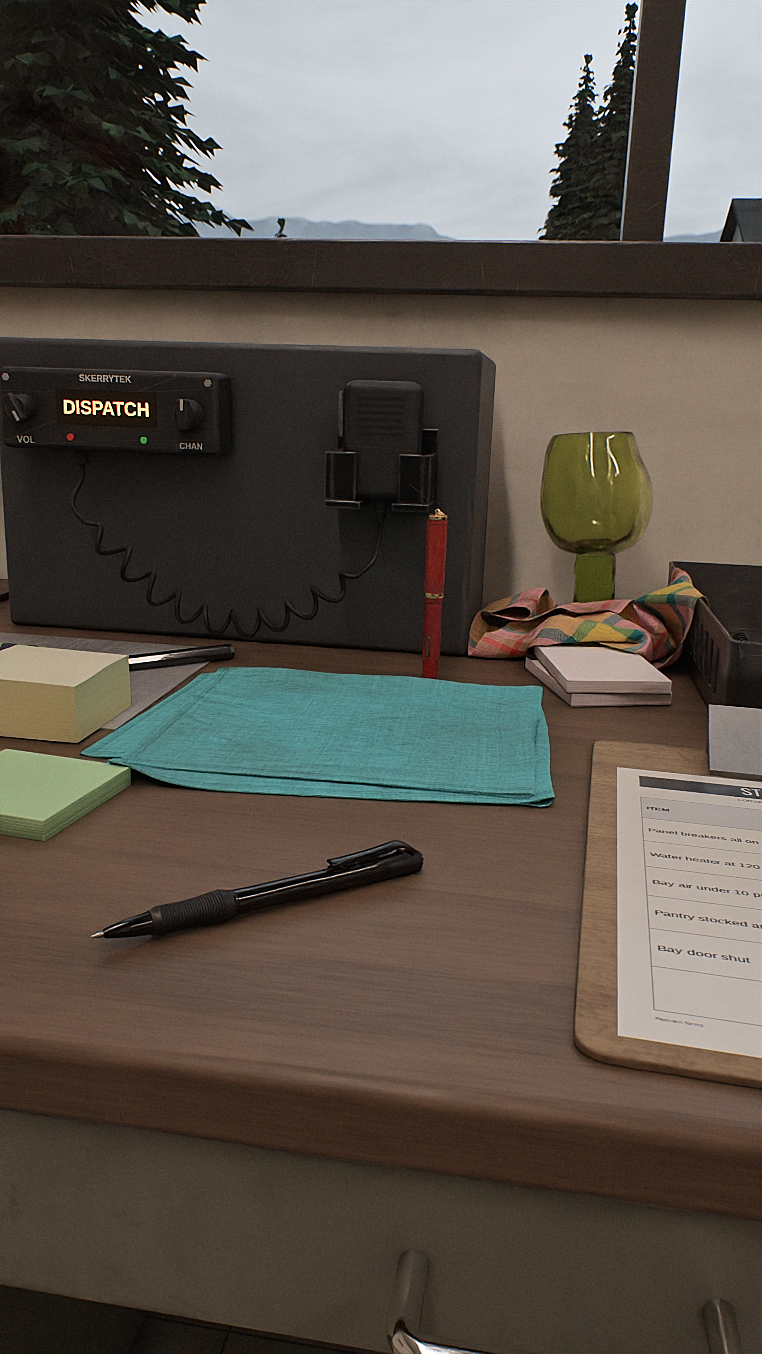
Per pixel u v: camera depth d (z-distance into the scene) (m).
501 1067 0.310
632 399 0.953
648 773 0.557
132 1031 0.321
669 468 0.963
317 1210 0.327
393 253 0.926
